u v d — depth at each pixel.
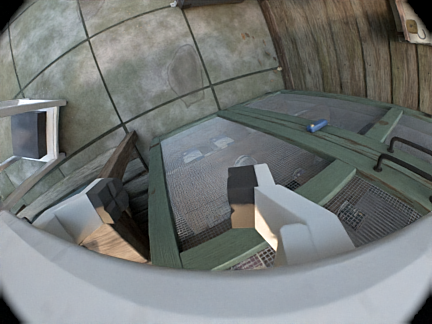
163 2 0.666
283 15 0.781
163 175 0.465
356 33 0.449
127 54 0.755
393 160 0.164
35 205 0.631
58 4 0.365
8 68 0.366
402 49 0.270
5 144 0.545
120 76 0.798
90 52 0.653
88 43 0.620
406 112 0.300
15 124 0.429
